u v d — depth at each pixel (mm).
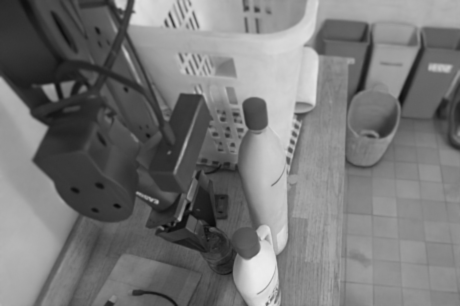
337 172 628
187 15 578
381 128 1997
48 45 181
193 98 249
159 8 490
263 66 395
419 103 1931
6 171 384
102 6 294
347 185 1784
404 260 1574
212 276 521
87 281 512
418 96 1883
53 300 461
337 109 712
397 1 1621
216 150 582
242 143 332
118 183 212
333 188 609
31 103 205
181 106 245
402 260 1574
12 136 387
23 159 405
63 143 190
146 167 271
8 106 379
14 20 166
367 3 1643
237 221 570
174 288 505
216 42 355
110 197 220
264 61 388
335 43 1627
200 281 516
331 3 1660
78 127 203
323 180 618
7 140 382
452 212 1713
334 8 1681
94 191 212
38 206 435
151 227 327
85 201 218
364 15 1699
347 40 1801
